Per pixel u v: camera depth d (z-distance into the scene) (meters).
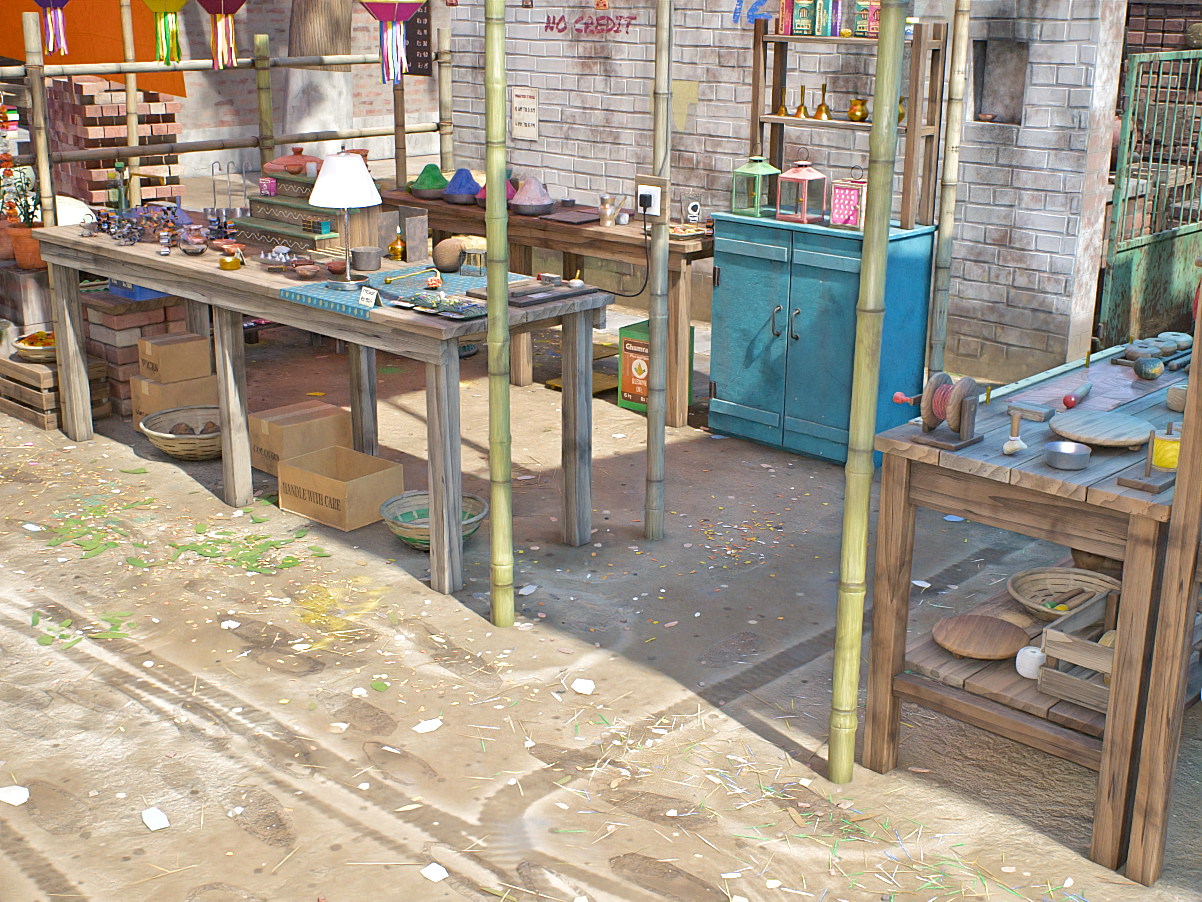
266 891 3.015
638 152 8.113
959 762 3.537
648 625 4.270
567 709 3.772
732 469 5.635
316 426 5.514
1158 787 2.993
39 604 4.370
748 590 4.521
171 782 3.419
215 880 3.050
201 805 3.323
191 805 3.324
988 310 6.864
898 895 3.021
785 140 7.440
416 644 4.135
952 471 3.202
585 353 4.687
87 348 6.322
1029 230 6.646
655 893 3.020
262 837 3.201
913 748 3.600
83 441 5.900
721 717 3.742
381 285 4.721
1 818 3.266
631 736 3.644
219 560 4.715
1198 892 3.040
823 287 5.548
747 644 4.152
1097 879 3.081
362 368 5.447
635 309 8.331
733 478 5.534
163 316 6.267
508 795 3.376
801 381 5.706
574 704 3.802
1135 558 2.935
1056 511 3.053
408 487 5.404
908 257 5.518
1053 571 3.843
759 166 5.720
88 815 3.279
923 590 4.528
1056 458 3.061
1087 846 3.193
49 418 6.027
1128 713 3.014
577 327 4.638
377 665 4.007
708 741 3.624
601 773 3.473
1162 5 9.408
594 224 6.313
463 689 3.876
